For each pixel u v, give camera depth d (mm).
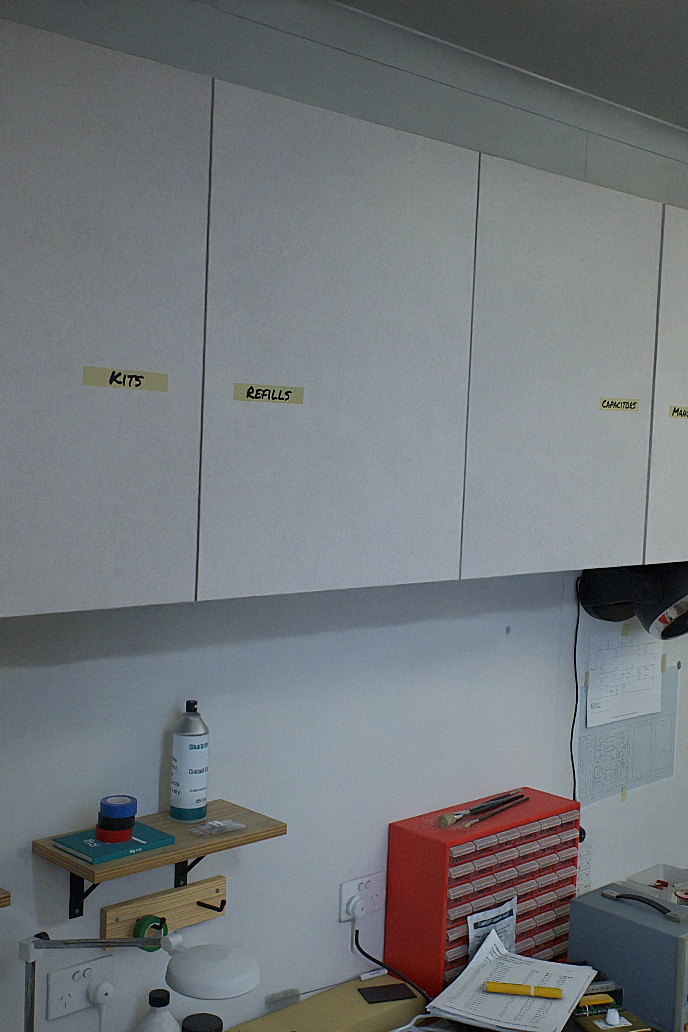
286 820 2265
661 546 2538
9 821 1874
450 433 2073
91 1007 2002
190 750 2001
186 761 2002
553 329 2244
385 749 2432
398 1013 2305
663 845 3171
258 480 1796
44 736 1905
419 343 2006
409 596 2446
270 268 1781
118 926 2003
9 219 1497
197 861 2066
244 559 1789
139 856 1850
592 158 2747
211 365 1722
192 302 1692
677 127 2869
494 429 2151
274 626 2209
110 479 1623
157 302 1653
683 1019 2316
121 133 1595
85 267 1574
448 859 2354
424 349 2015
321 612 2286
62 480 1574
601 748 2942
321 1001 2300
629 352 2414
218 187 1707
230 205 1724
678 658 3152
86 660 1946
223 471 1750
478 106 2476
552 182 2210
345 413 1904
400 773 2467
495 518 2171
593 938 2441
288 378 1820
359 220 1894
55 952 1947
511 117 2548
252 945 2231
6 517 1524
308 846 2308
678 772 3194
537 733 2768
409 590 2444
